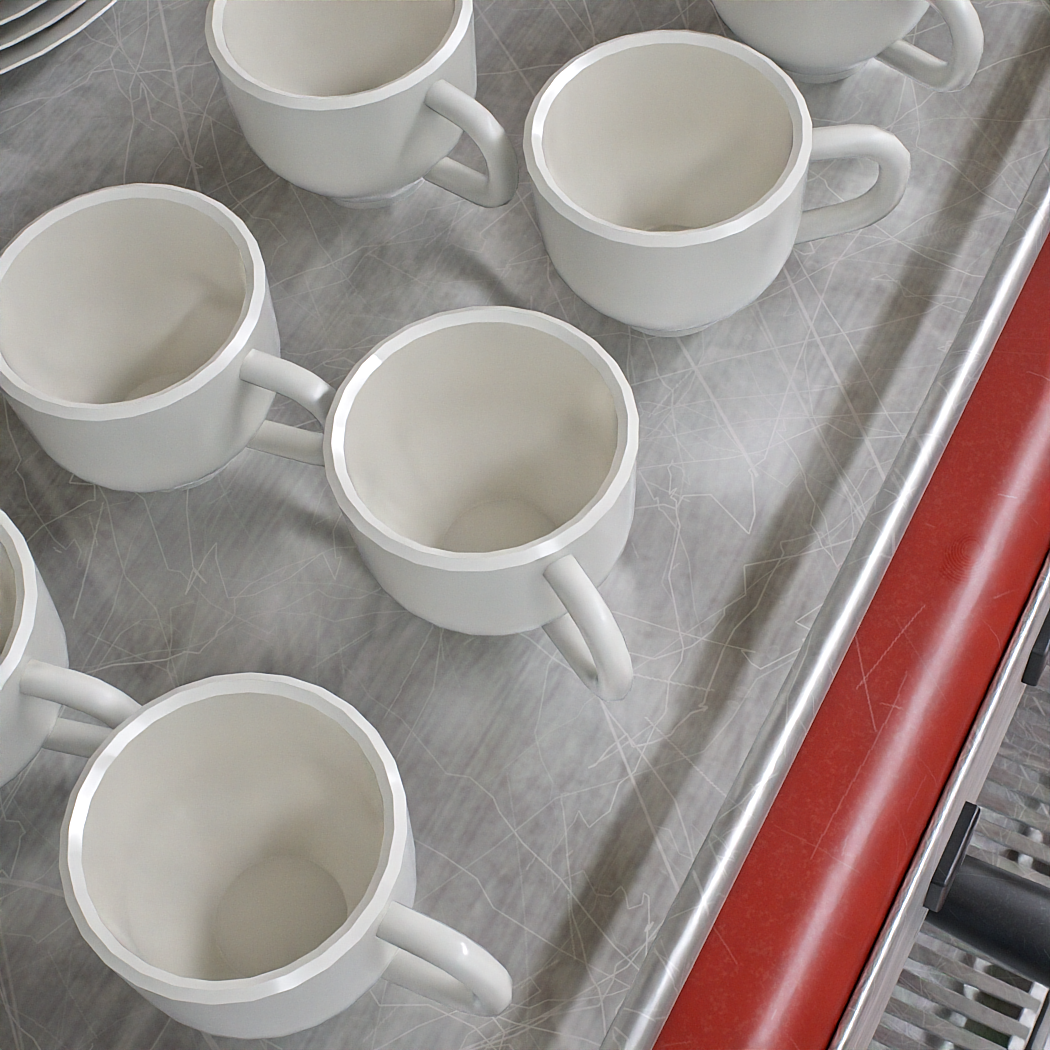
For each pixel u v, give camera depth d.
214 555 0.425
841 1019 0.377
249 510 0.431
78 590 0.424
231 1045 0.369
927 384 0.434
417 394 0.399
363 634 0.412
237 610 0.418
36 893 0.388
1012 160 0.465
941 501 0.420
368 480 0.396
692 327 0.425
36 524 0.433
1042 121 0.471
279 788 0.375
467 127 0.423
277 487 0.433
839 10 0.442
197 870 0.374
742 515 0.420
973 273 0.449
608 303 0.418
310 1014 0.337
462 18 0.430
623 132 0.443
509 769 0.394
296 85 0.474
